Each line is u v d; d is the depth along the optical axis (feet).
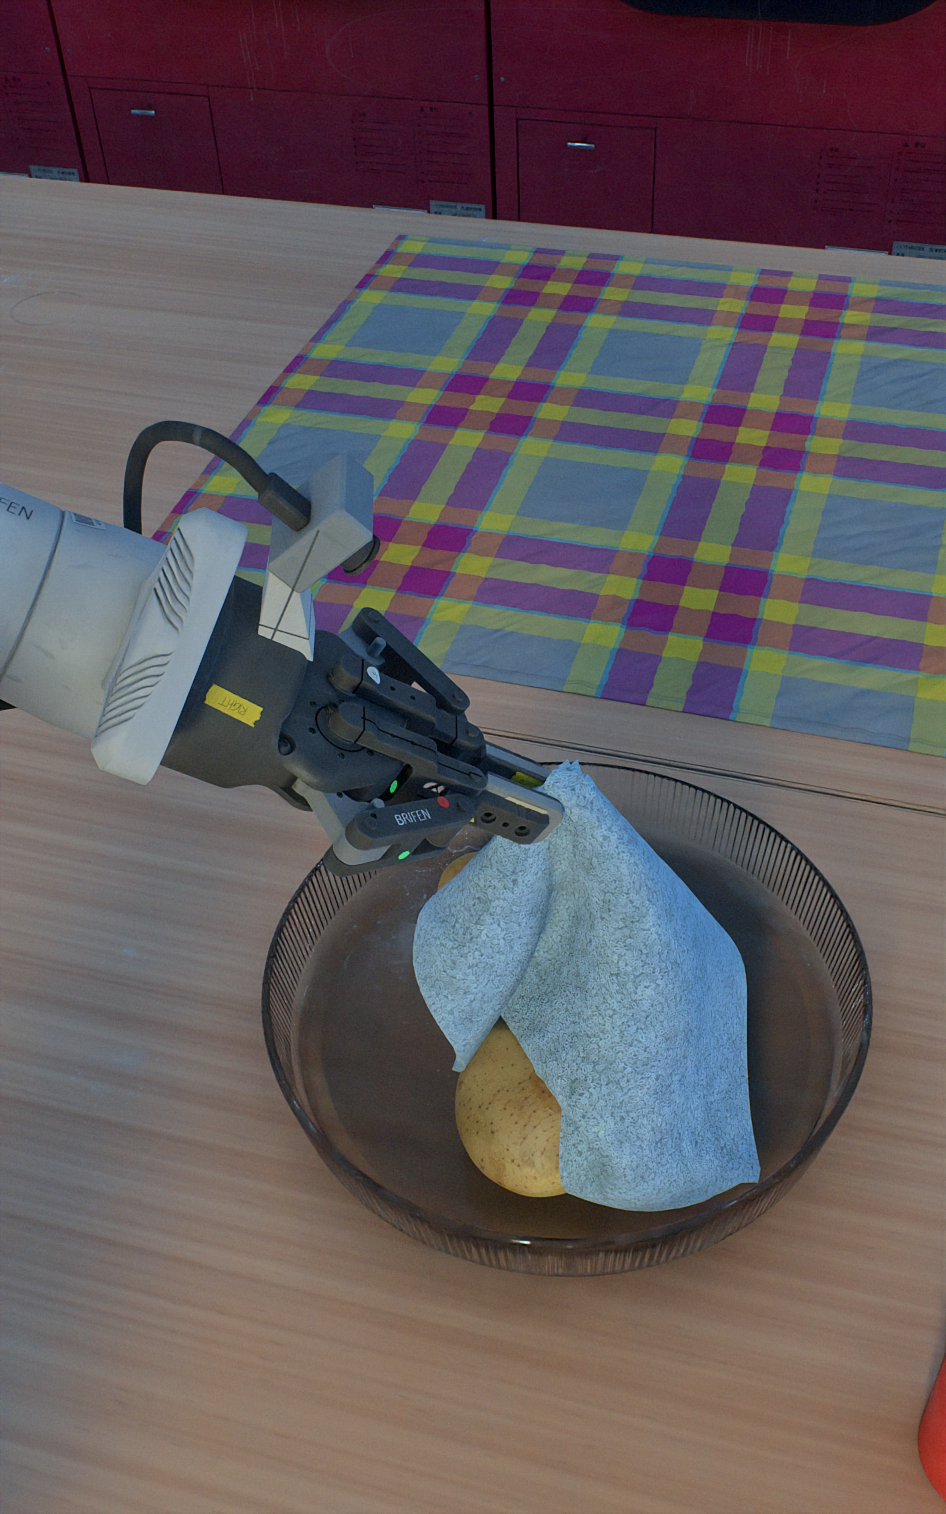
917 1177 2.304
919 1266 2.197
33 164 10.499
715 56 8.679
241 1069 2.499
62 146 10.336
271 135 9.824
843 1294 2.169
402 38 9.148
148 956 2.688
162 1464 2.027
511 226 4.948
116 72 9.853
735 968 2.358
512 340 4.353
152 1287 2.217
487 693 3.190
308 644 1.732
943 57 8.326
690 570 3.485
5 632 1.612
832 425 3.938
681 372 4.177
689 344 4.291
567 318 4.443
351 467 1.649
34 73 10.037
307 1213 2.297
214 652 1.687
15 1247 2.274
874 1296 2.165
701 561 3.507
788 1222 2.256
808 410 4.000
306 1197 2.318
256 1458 2.029
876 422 3.940
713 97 8.835
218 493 3.802
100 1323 2.179
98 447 4.001
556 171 9.415
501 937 2.048
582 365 4.228
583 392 4.113
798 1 8.136
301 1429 2.055
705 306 4.467
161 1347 2.149
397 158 9.671
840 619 3.329
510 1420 2.053
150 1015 2.589
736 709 3.118
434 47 9.126
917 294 4.473
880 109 8.604
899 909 2.703
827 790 2.937
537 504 3.714
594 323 4.413
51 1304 2.204
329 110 9.592
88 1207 2.319
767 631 3.307
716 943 2.285
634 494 3.731
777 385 4.104
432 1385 2.093
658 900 2.034
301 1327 2.163
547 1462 2.010
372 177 9.809
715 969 2.261
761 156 8.978
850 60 8.478
